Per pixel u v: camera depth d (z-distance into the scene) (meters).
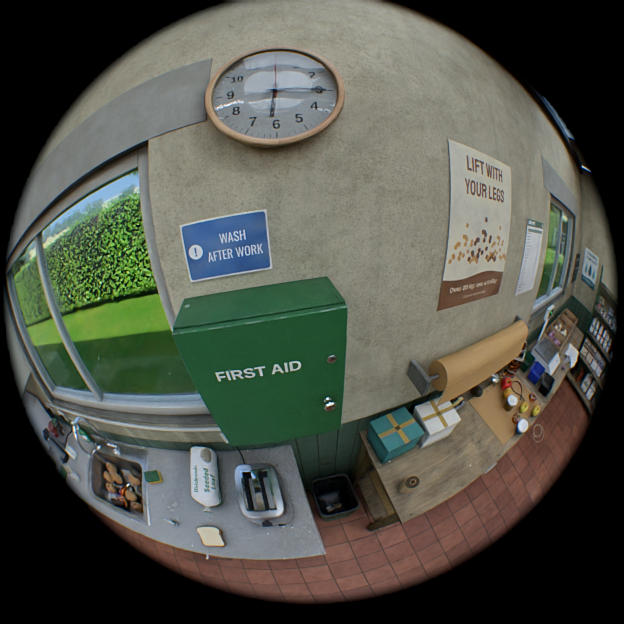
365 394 0.897
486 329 0.956
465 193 0.598
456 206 0.612
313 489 1.100
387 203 0.575
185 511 0.546
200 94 0.338
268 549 0.445
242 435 0.628
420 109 0.455
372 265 0.645
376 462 0.862
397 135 0.490
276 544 0.475
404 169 0.539
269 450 0.929
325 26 0.268
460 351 0.827
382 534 0.921
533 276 0.923
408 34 0.275
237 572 0.526
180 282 0.543
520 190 0.646
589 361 0.980
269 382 0.544
